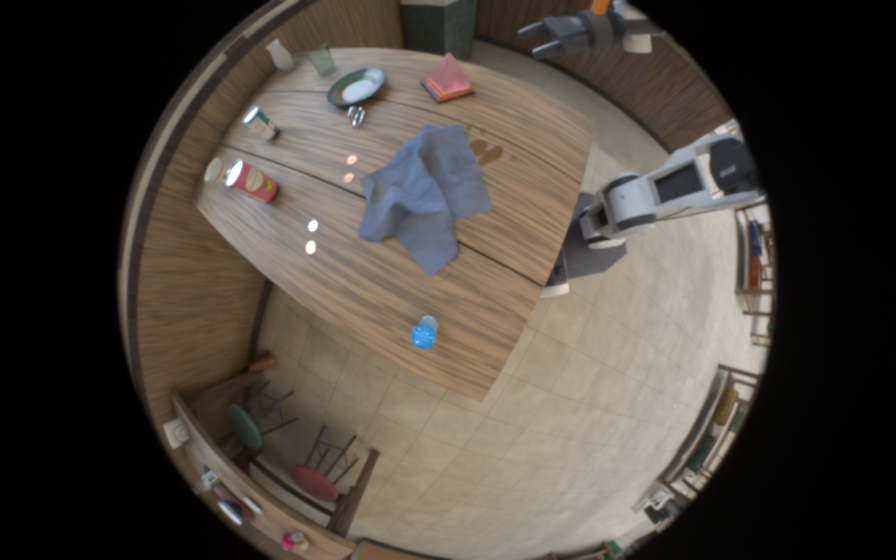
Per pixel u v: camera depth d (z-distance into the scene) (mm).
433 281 350
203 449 326
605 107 1116
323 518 998
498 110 361
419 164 313
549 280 867
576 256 904
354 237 353
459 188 354
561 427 1042
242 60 231
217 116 301
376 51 371
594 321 1063
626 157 1099
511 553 978
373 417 1046
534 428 1043
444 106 361
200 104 206
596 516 991
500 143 358
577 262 903
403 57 369
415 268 351
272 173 358
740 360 1031
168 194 258
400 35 748
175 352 404
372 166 357
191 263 458
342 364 1056
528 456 1036
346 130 360
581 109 1111
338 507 866
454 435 1044
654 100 768
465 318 348
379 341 347
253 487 338
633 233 457
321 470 1026
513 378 1055
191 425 330
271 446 1028
